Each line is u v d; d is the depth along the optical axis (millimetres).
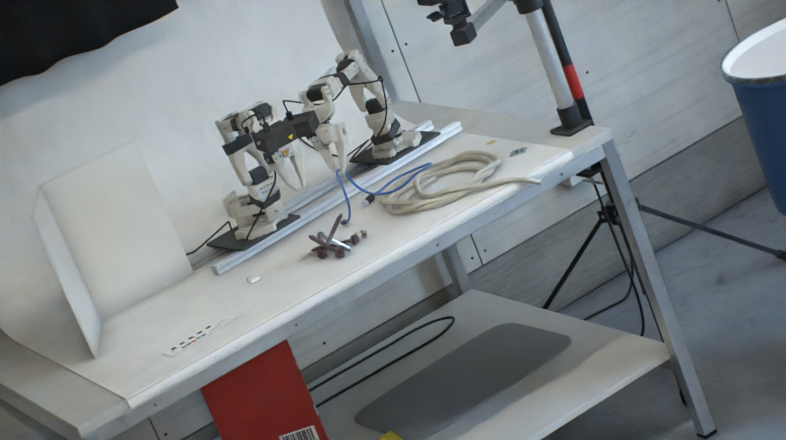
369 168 4355
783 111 3998
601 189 5160
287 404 4343
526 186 3952
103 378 3746
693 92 5264
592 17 5088
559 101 4084
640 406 4493
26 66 4224
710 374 4515
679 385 4427
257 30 4575
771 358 4480
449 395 4386
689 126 5270
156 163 4462
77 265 4020
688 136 5272
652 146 5221
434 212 3940
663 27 5195
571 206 5123
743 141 5360
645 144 5210
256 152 4068
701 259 5124
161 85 4480
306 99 4056
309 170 4465
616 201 4091
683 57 5236
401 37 4836
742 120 5350
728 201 5358
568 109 4081
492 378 4388
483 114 4428
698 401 4223
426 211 3962
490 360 4480
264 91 4581
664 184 5253
